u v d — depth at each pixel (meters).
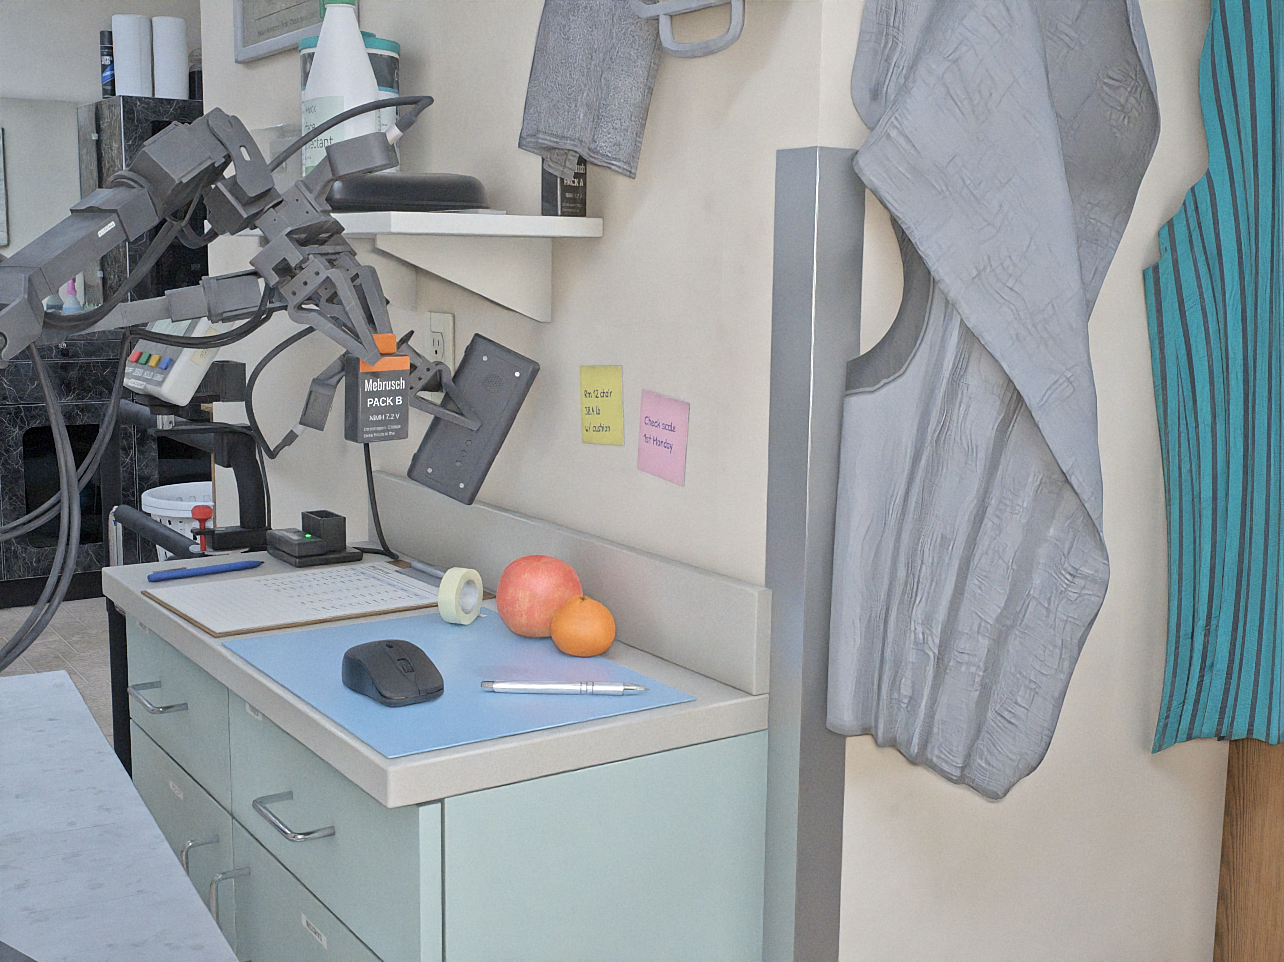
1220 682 1.407
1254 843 1.542
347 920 1.204
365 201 1.449
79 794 1.295
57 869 1.137
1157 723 1.465
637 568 1.366
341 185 1.440
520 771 1.112
